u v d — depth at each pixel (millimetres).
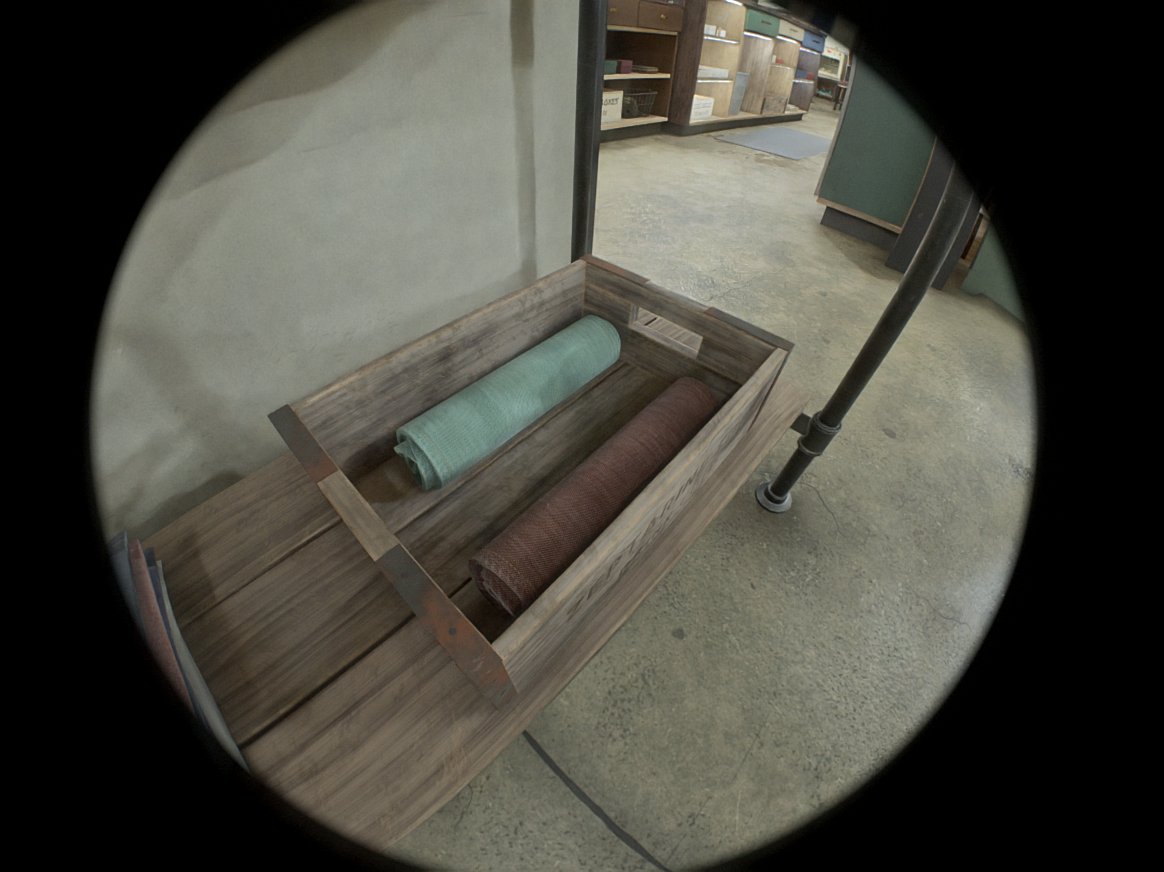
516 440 450
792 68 2927
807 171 2090
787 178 1943
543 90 518
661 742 420
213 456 469
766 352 401
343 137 389
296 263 428
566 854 343
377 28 341
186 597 326
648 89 2404
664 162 2003
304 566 356
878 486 660
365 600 339
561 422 470
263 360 458
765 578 553
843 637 494
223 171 327
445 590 336
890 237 1345
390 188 457
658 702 449
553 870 331
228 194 342
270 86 310
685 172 1888
